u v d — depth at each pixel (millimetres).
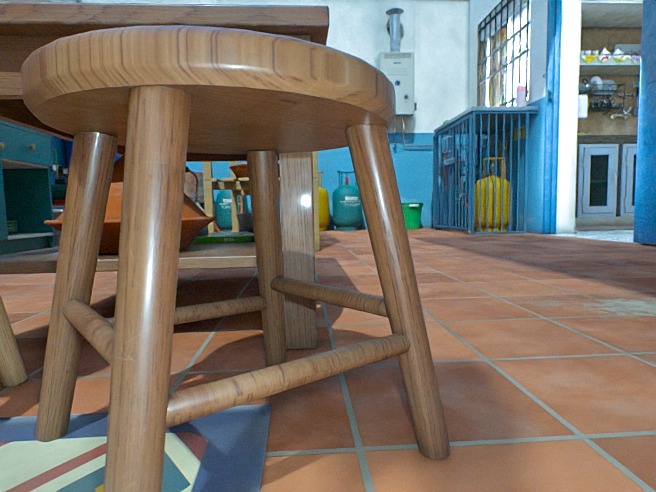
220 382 250
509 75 3818
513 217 3646
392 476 333
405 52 4267
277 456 363
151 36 221
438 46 4481
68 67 234
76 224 365
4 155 2309
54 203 3367
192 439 387
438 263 1616
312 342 643
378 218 341
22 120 778
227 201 4134
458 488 317
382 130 340
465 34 4489
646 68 2152
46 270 626
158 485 217
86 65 229
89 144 358
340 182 4530
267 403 464
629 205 4211
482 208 3416
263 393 262
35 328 792
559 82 3104
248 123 328
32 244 2620
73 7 558
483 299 968
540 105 3200
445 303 935
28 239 2583
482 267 1486
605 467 339
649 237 2146
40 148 2633
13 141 2385
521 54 3457
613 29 4590
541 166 3207
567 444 373
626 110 4675
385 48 4446
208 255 662
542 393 476
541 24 3161
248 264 646
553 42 3077
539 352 610
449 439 385
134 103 232
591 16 4304
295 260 631
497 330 722
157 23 567
